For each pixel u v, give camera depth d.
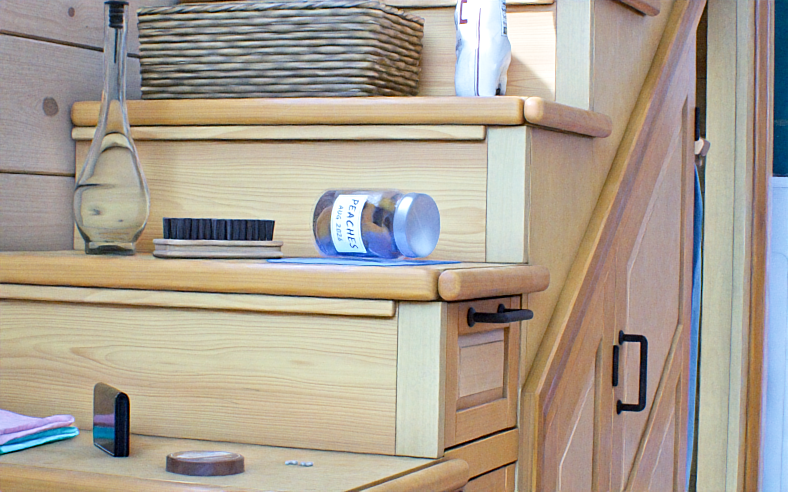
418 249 1.774
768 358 3.583
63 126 2.108
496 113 1.897
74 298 1.814
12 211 2.010
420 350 1.674
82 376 1.825
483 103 1.903
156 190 2.087
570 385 2.105
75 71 2.130
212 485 1.471
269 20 2.038
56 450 1.656
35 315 1.848
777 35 4.098
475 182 1.930
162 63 2.095
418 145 1.956
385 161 1.972
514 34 2.185
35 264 1.822
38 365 1.847
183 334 1.777
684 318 2.705
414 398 1.676
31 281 1.828
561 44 2.159
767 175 3.288
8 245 2.004
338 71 2.017
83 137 2.114
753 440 3.261
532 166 1.930
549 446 2.027
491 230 1.920
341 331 1.708
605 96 2.218
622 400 2.347
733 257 3.183
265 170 2.030
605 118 2.132
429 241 1.791
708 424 3.201
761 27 3.243
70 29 2.115
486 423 1.810
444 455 1.687
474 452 1.770
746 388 3.238
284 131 2.006
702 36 3.476
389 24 2.055
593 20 2.159
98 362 1.817
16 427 1.660
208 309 1.766
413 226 1.765
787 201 3.569
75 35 2.127
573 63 2.153
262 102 2.009
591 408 2.209
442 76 2.222
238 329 1.752
